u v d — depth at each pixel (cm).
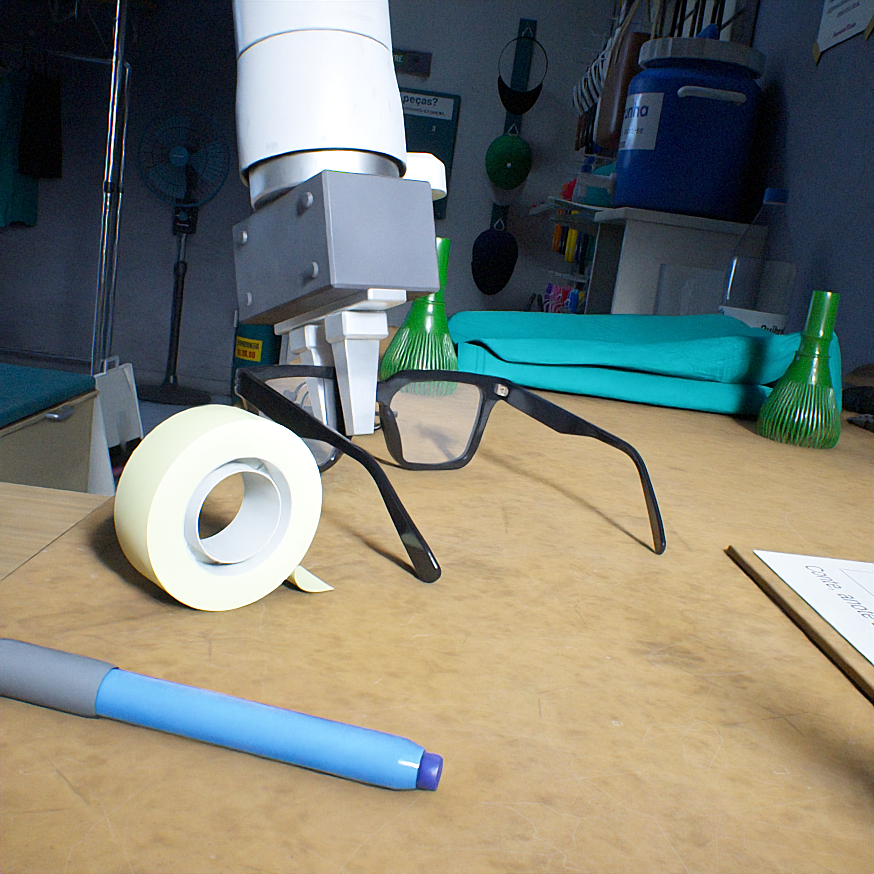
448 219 374.7
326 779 19.8
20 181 445.1
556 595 32.4
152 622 26.0
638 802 20.6
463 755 21.5
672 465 56.6
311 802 19.0
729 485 53.3
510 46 362.9
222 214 482.7
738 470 57.9
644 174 161.0
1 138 426.7
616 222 174.1
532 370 78.4
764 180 161.9
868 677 28.0
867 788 22.5
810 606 33.5
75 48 469.0
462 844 18.3
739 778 22.1
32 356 495.8
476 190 372.6
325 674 24.4
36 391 234.7
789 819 20.7
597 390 78.2
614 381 79.0
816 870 19.0
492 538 37.7
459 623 28.8
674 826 19.9
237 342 470.8
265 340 464.5
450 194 373.0
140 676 20.8
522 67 363.5
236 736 19.9
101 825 17.4
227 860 16.9
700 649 29.4
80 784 18.5
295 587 29.9
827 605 33.5
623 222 170.0
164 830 17.5
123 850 16.8
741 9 183.7
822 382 69.9
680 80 156.5
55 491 83.7
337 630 27.1
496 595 31.6
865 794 22.2
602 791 20.8
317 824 18.3
